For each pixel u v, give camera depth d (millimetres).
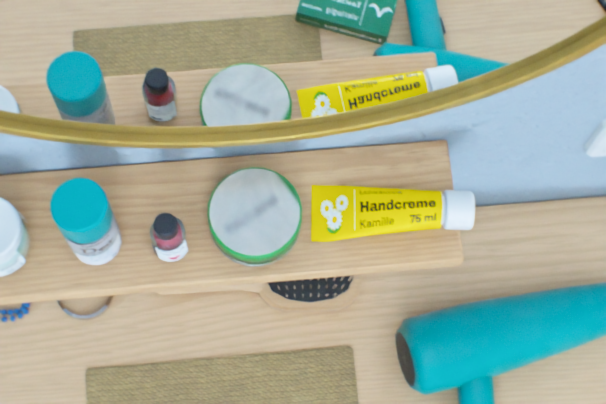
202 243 1077
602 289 1250
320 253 1077
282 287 1273
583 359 1276
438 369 1194
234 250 1045
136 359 1266
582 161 1216
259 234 1050
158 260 1072
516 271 1304
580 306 1233
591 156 1170
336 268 1073
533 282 1300
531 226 1319
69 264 1069
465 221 1060
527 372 1271
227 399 1253
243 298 1288
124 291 1071
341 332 1279
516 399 1262
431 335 1199
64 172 1095
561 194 1318
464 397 1217
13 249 1025
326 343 1275
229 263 1072
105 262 1066
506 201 1324
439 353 1193
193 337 1274
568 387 1267
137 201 1088
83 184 978
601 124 1110
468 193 1066
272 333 1277
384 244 1081
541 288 1299
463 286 1297
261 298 1288
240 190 1061
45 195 1088
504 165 1205
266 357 1267
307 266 1073
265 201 1059
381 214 1068
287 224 1053
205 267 1071
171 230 1010
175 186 1093
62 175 1094
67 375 1259
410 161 1105
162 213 1015
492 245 1312
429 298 1293
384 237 1083
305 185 1096
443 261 1078
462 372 1203
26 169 1091
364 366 1269
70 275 1066
